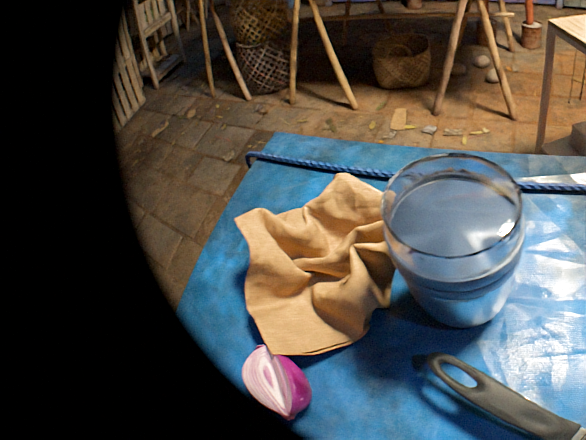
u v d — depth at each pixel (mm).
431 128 1864
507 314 324
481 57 2419
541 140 1533
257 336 245
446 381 218
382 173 472
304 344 237
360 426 192
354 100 1963
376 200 376
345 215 371
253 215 292
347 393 222
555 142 1581
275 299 278
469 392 210
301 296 305
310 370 233
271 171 464
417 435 197
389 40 2314
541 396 243
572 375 262
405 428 201
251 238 263
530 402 206
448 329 305
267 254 269
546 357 281
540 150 1563
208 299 257
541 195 469
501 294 261
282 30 2004
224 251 326
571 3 3453
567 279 361
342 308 270
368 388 233
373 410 212
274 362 196
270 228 311
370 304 265
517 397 209
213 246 326
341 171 476
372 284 318
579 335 301
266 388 168
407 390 239
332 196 365
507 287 265
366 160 507
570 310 327
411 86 2179
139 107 1796
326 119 1878
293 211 397
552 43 1294
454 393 243
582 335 301
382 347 276
